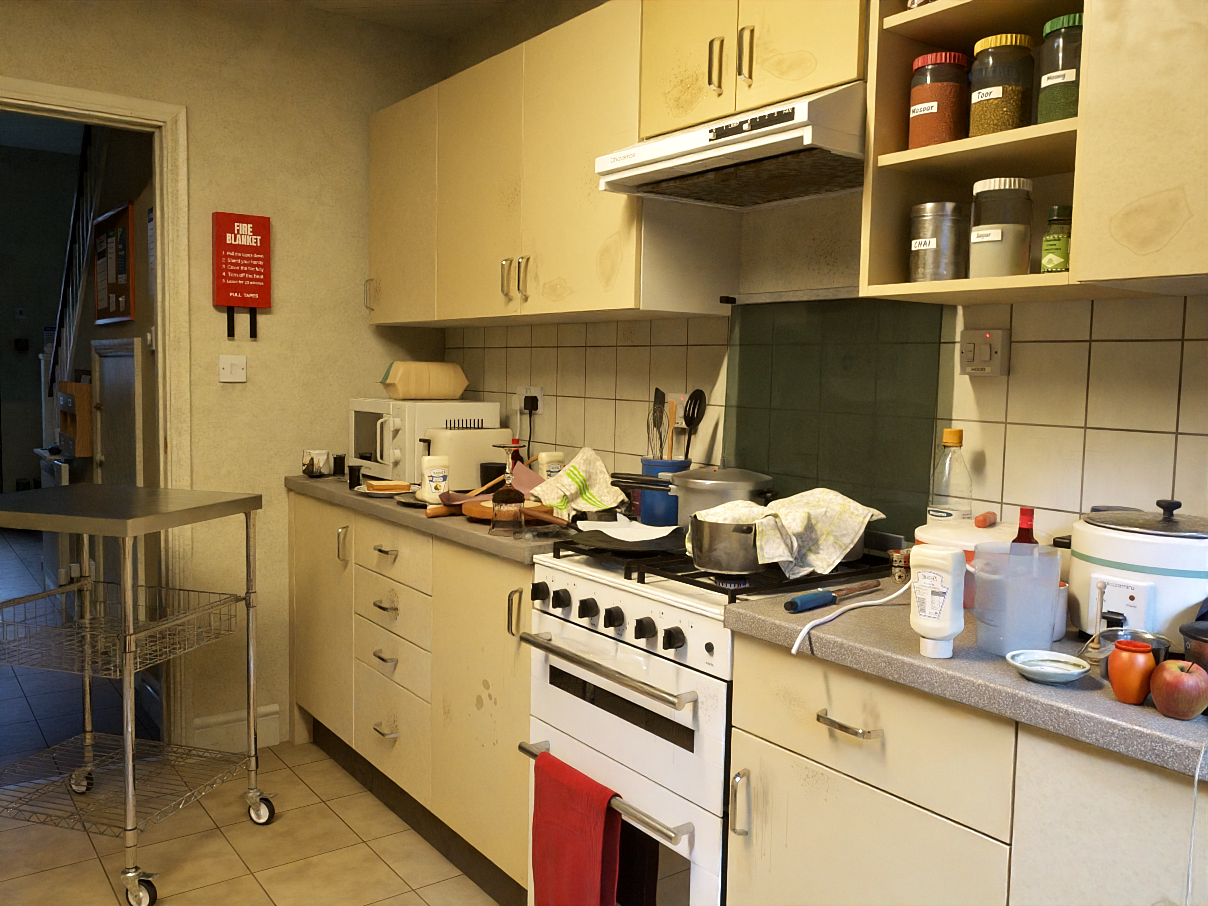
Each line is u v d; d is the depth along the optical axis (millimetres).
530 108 2535
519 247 2597
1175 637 1313
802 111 1647
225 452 3205
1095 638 1311
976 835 1267
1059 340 1760
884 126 1717
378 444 3096
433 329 3607
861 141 1722
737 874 1626
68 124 6683
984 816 1257
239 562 3257
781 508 1913
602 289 2309
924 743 1326
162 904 2357
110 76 2931
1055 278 1449
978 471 1896
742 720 1606
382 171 3268
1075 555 1432
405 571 2614
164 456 3133
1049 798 1186
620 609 1845
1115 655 1155
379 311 3320
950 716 1293
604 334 2847
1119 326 1674
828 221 2173
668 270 2266
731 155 1827
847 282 2136
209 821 2787
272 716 3347
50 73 2841
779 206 2283
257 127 3190
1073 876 1165
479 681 2308
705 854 1677
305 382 3343
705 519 1850
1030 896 1209
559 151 2436
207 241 3125
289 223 3272
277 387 3289
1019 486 1829
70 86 2873
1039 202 1776
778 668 1538
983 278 1543
